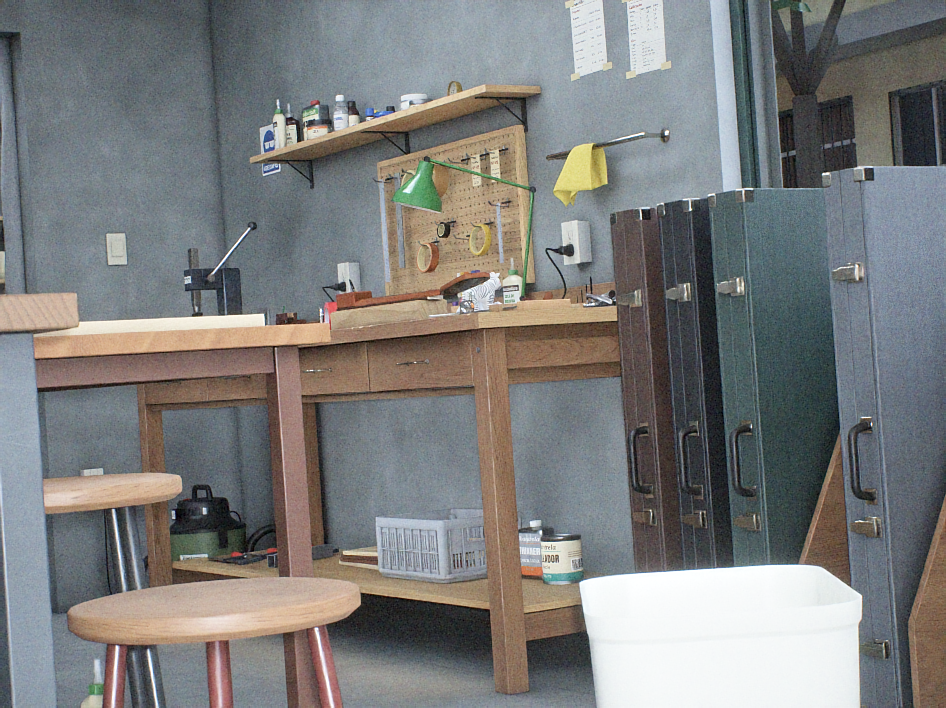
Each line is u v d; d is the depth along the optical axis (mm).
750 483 3880
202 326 2659
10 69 6713
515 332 4428
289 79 6480
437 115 5493
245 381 5404
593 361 4498
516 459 5392
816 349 3943
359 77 6060
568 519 5186
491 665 4745
